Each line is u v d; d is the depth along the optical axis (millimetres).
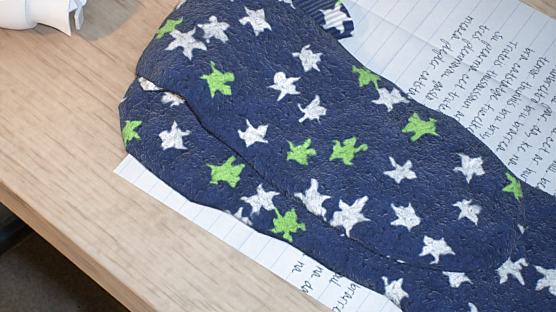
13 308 1301
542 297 487
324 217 498
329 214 497
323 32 536
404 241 489
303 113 517
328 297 494
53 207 511
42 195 514
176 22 524
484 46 559
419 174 505
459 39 560
